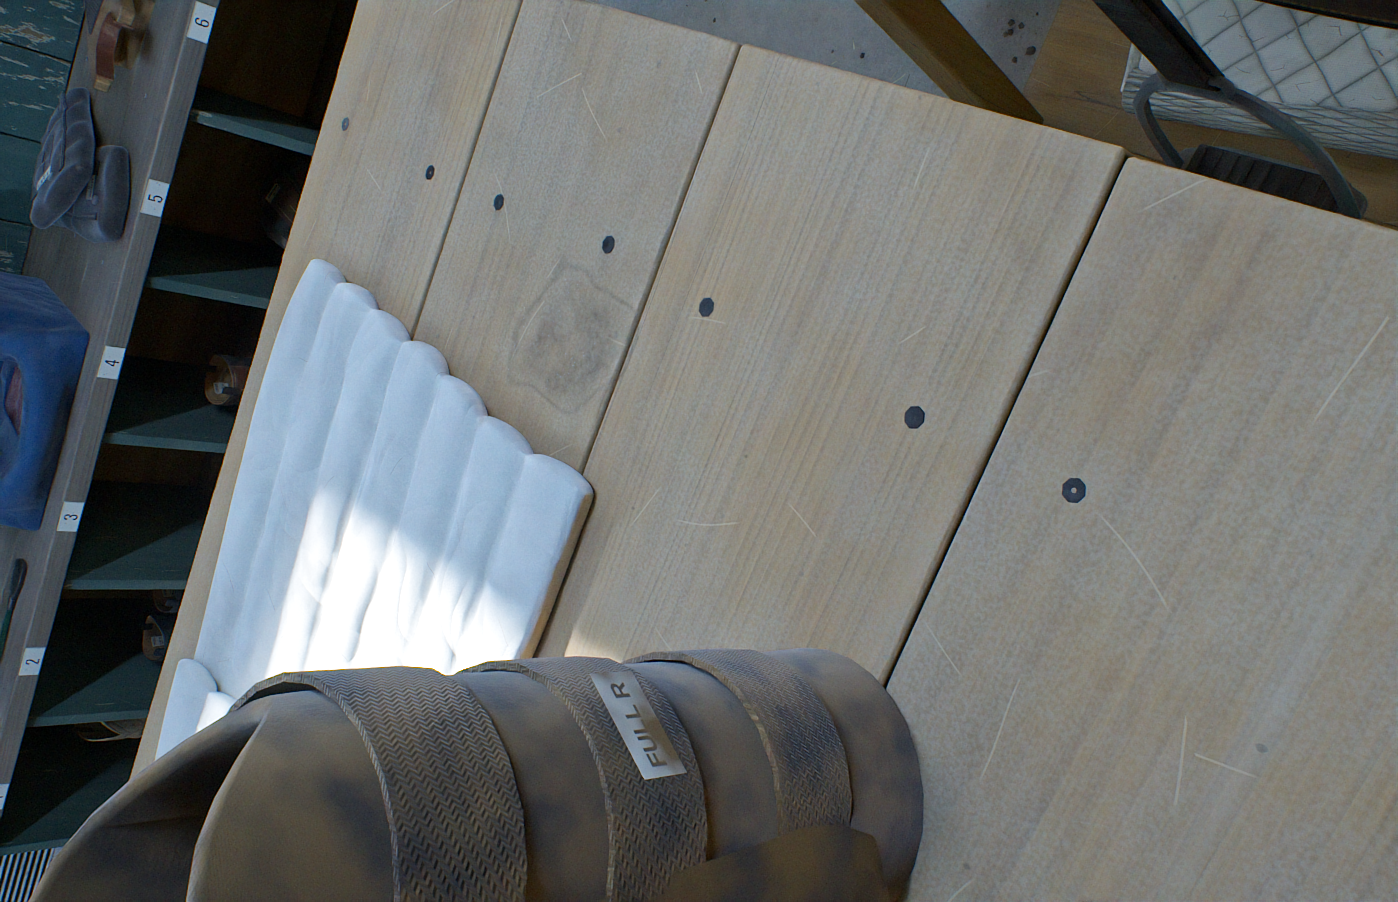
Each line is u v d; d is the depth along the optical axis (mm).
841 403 386
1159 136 730
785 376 403
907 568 363
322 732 233
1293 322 293
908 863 349
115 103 1764
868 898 326
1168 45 575
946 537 355
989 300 352
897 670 362
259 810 212
